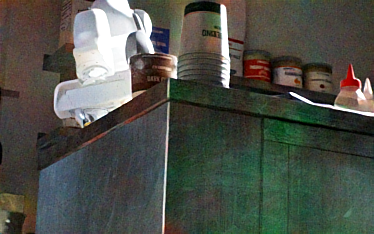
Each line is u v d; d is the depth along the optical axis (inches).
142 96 69.79
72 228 79.17
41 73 173.65
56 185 84.42
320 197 69.77
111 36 103.50
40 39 174.97
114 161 73.16
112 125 74.21
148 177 67.08
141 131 69.40
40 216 87.10
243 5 196.28
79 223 77.89
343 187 70.85
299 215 68.65
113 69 96.02
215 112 67.40
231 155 67.23
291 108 70.12
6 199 163.52
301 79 187.62
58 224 82.41
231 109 67.90
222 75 71.71
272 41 197.55
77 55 89.97
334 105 192.69
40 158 89.14
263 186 67.84
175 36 187.64
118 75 91.14
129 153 70.77
